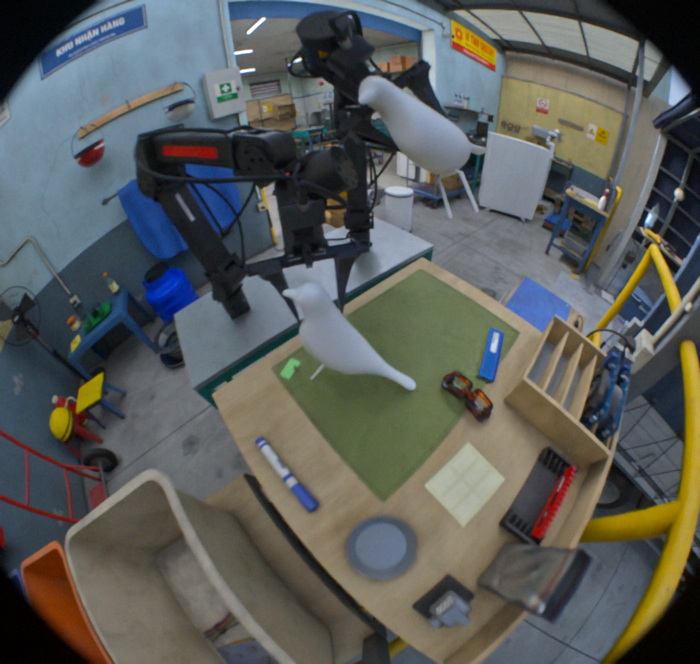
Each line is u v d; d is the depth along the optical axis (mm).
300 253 309
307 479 318
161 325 1715
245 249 2103
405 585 210
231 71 913
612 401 239
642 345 255
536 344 421
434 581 208
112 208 1057
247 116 4508
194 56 712
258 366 450
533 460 295
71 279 1035
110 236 1154
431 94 196
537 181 2061
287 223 219
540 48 1296
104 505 201
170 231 1424
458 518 263
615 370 250
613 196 1408
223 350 491
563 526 208
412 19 1149
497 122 3236
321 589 313
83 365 1380
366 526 267
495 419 350
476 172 2677
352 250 314
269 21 1569
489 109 2872
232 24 1346
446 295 537
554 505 218
